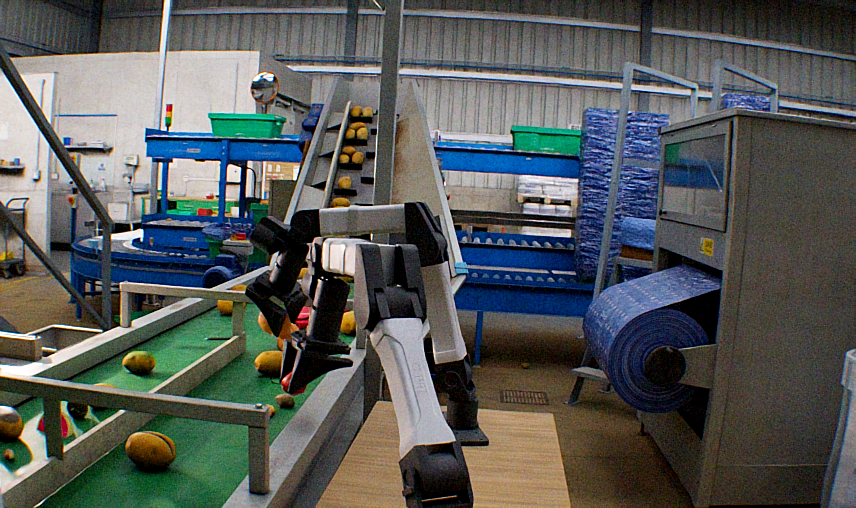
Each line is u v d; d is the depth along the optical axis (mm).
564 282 5757
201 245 6479
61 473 1071
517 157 6248
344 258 1252
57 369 1599
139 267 5696
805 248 2786
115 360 1871
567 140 6267
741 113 2735
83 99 11409
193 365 1683
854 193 2750
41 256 3422
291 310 1716
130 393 1040
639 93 14490
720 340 2840
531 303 5528
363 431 1528
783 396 2850
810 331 2817
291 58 14883
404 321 1110
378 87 5863
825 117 14344
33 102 3207
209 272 3263
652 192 5437
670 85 14525
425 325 3687
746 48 14314
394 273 1182
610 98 14603
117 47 15087
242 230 5615
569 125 14645
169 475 1186
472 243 6309
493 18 14521
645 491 3323
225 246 3526
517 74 14690
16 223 3175
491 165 6267
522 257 6328
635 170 5433
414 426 1021
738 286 2814
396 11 1820
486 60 14670
